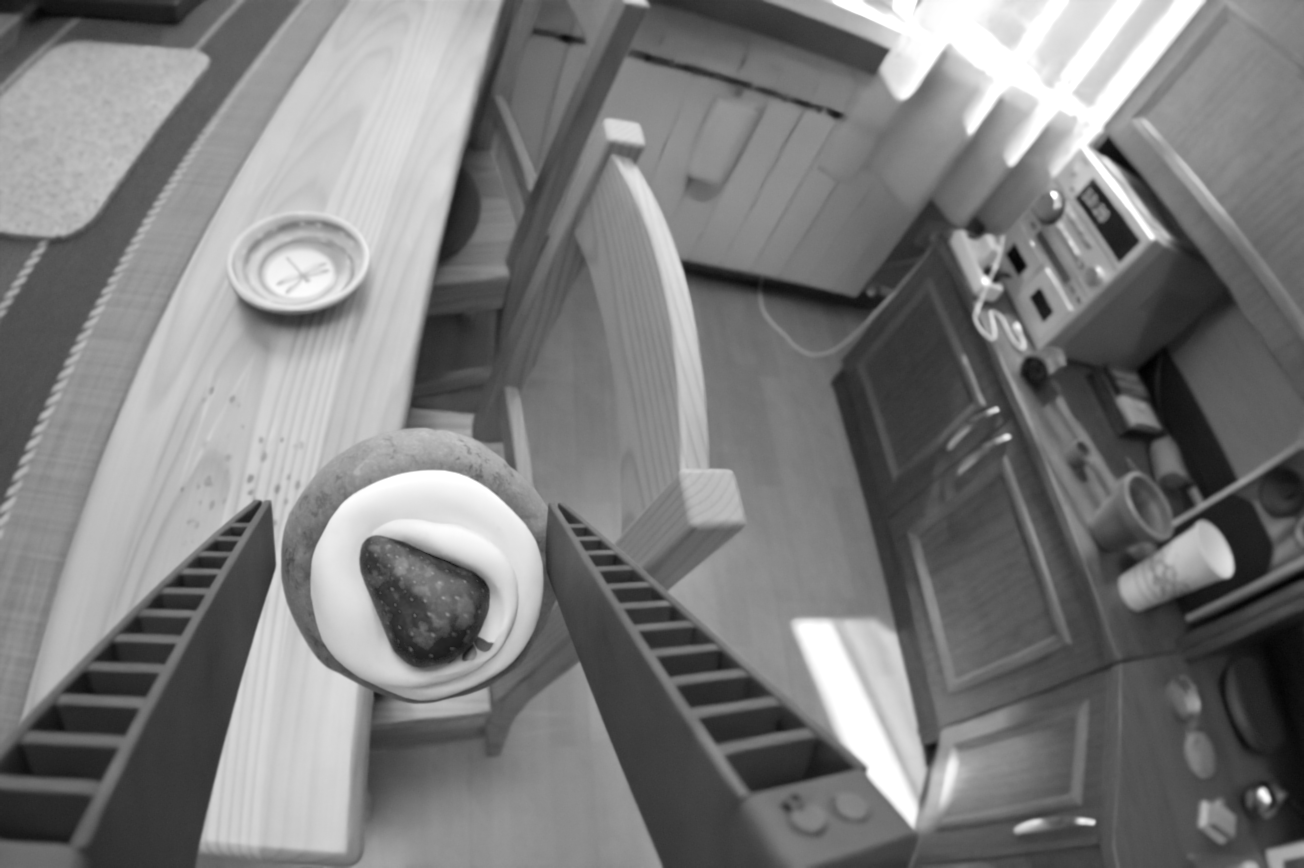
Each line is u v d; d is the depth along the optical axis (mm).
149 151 430
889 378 1419
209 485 325
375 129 526
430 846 857
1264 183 760
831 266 1627
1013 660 1004
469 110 585
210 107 477
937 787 1043
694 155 1286
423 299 446
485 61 649
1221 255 834
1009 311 1207
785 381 1627
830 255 1595
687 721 87
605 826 956
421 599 142
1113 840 652
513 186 1339
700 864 81
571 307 1525
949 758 1054
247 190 443
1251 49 756
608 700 121
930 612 1211
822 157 1348
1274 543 785
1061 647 916
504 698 556
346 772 277
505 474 173
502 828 906
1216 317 1129
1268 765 806
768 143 1310
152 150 432
